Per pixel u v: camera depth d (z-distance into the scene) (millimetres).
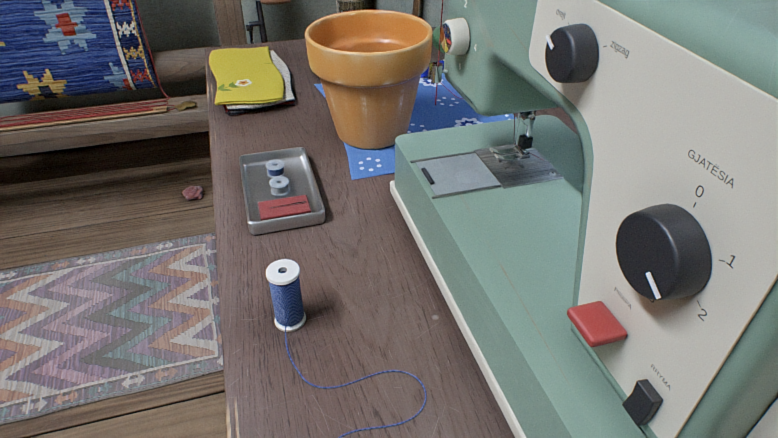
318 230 526
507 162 483
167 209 1785
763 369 209
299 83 795
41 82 1539
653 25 219
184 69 1642
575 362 314
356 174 603
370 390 384
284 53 887
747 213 190
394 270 482
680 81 209
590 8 253
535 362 314
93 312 1421
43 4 1427
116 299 1459
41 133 1455
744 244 193
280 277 394
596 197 274
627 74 237
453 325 432
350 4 1894
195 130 1861
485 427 362
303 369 398
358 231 525
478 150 499
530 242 399
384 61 550
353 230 526
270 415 368
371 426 362
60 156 2042
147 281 1514
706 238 208
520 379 327
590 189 279
